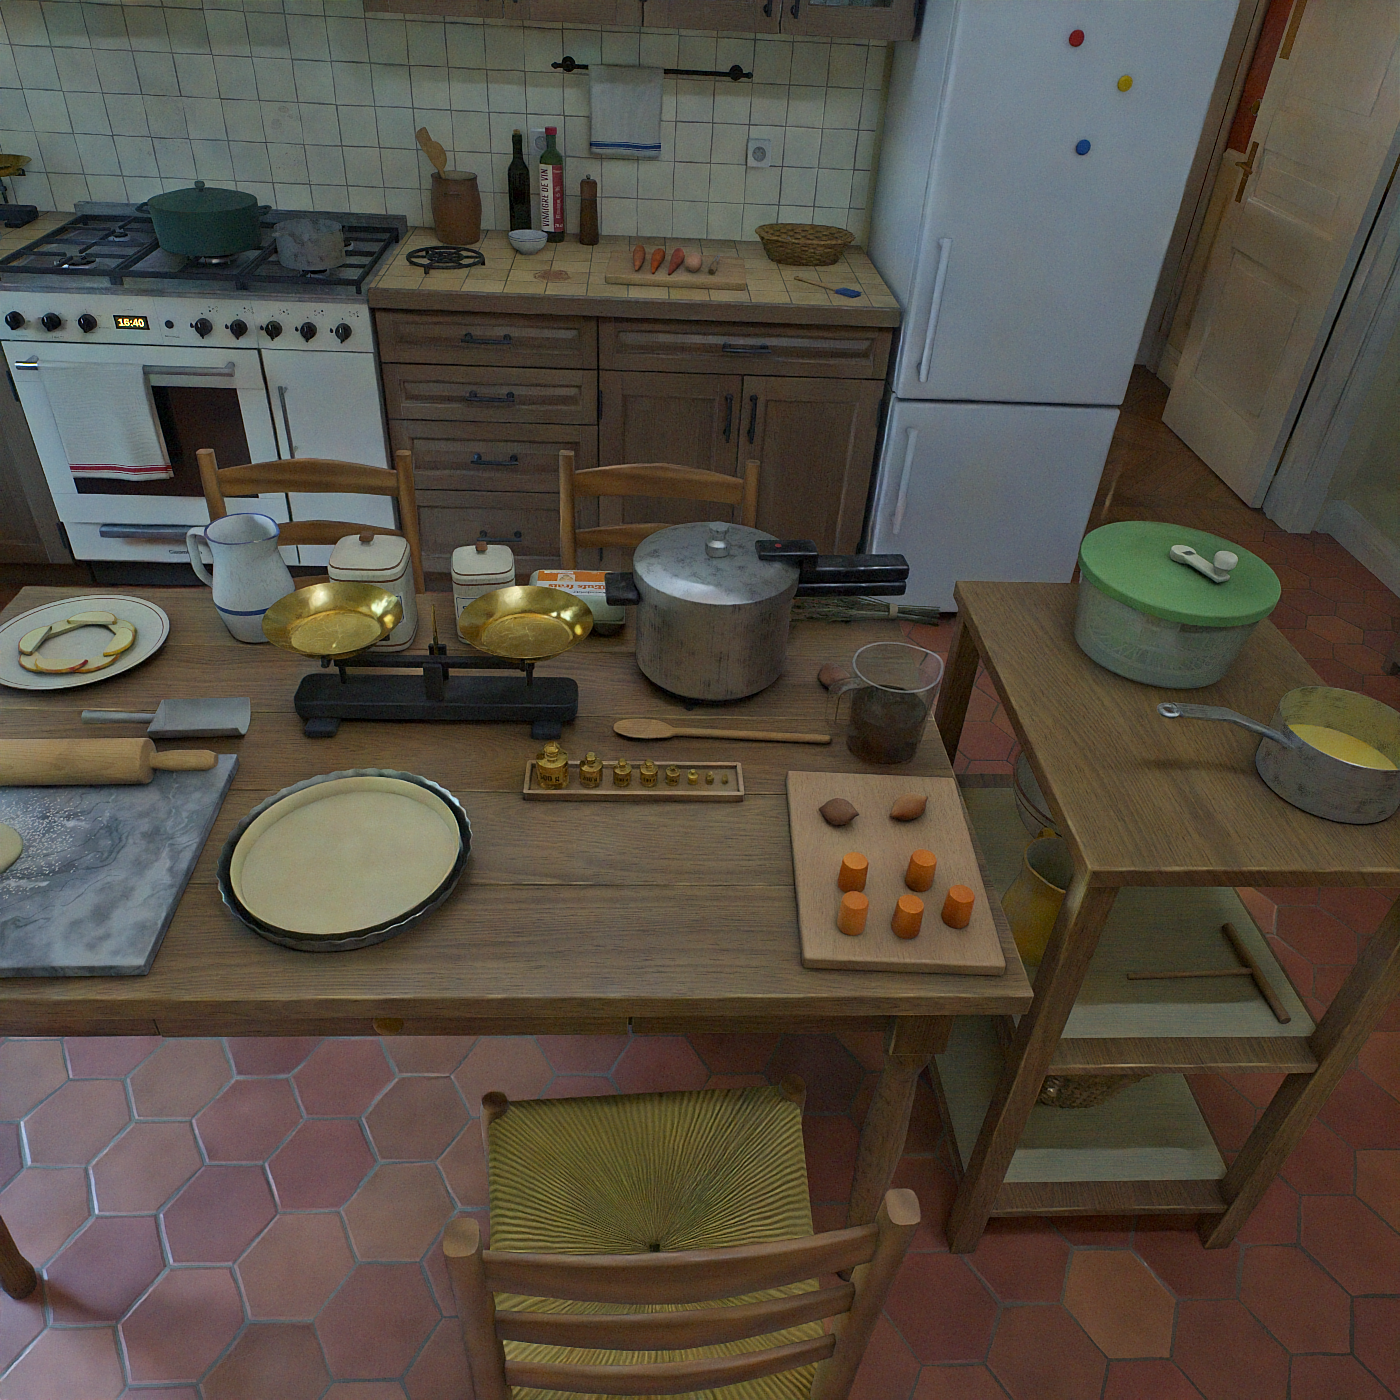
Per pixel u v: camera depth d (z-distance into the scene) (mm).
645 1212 1265
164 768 1313
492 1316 881
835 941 1174
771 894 1252
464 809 1302
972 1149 1698
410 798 1341
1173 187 2502
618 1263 809
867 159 3047
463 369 2750
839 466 2959
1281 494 3826
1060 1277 1662
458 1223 804
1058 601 1634
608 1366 961
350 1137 1789
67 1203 1677
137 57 2826
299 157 2981
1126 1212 1639
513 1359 1121
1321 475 3689
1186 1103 1784
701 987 1139
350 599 1463
